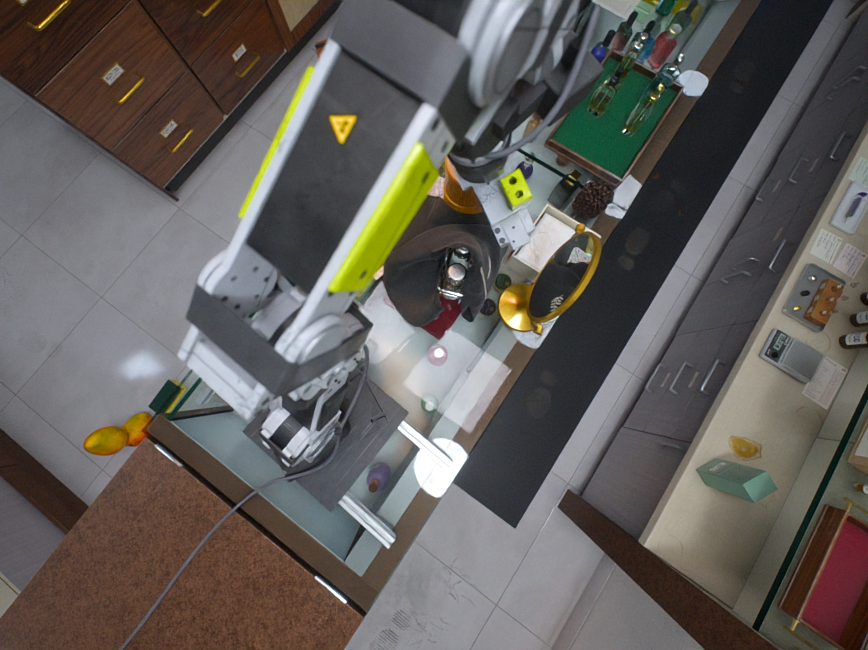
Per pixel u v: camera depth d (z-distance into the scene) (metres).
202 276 0.178
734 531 0.895
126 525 0.592
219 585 0.572
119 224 1.646
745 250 1.356
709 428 0.942
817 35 1.758
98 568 0.581
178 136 1.467
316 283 0.167
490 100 0.152
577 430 1.435
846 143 1.210
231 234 1.625
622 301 1.525
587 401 1.451
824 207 1.062
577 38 0.235
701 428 0.962
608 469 1.280
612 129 0.703
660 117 0.705
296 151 0.159
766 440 0.933
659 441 1.083
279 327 0.238
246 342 0.178
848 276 1.010
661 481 1.021
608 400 1.454
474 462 1.416
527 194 0.296
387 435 0.584
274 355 0.174
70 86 1.094
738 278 1.287
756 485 0.784
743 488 0.789
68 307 1.576
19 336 1.556
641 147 0.691
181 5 1.214
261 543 0.583
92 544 0.588
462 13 0.121
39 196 1.682
